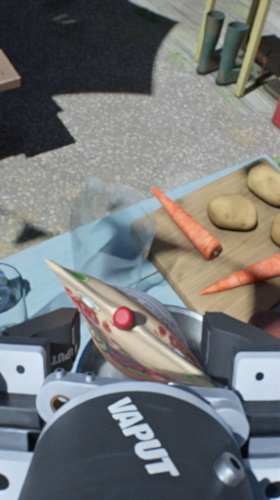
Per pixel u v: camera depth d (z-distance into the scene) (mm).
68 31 2661
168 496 65
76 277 186
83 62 2451
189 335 573
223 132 2222
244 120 2316
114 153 2011
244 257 720
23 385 125
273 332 567
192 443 81
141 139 2096
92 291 181
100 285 194
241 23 2272
